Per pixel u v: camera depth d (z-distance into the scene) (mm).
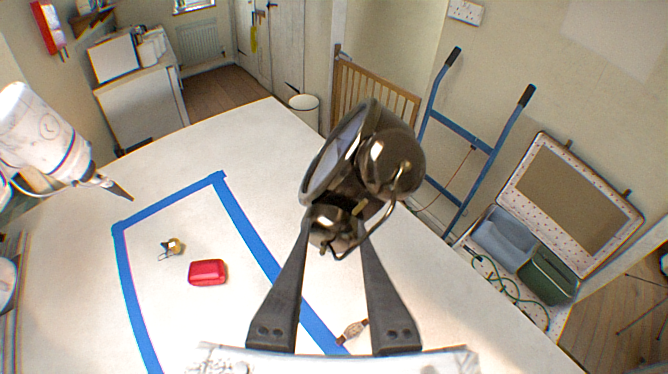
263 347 87
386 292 117
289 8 1836
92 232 510
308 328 451
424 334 454
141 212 586
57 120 240
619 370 846
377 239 611
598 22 470
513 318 471
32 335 269
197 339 399
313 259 560
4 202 311
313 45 1813
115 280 439
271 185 703
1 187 185
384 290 118
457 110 1133
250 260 541
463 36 926
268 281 512
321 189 192
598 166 670
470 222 1342
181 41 2742
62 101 637
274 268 534
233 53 3437
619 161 589
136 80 1211
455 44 976
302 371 73
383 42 1972
